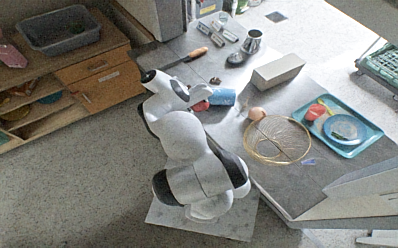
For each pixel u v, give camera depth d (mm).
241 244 1856
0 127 1822
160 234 1872
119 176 2056
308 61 2634
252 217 1227
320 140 1252
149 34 1561
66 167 2078
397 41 500
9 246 1814
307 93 1373
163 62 1443
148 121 821
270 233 1893
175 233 1878
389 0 476
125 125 2259
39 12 1690
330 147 1236
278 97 1357
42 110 1961
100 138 2198
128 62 1890
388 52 2494
